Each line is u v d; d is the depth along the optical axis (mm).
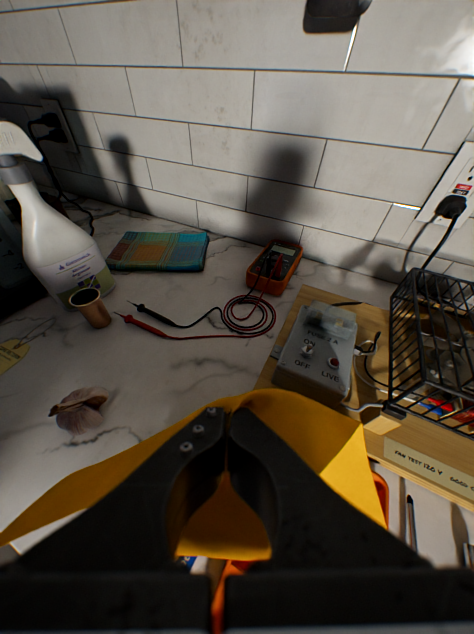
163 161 558
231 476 82
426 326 363
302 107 374
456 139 321
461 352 251
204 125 461
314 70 340
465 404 244
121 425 276
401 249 448
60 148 687
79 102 554
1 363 328
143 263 491
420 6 266
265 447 74
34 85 580
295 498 56
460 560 206
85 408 253
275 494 59
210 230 634
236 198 535
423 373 190
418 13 269
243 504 164
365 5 247
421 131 331
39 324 383
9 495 226
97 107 541
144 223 663
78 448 257
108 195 729
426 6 264
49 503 115
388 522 207
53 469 243
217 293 455
